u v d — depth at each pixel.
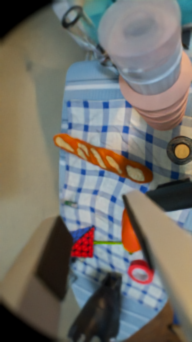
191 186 0.146
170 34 0.069
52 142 0.379
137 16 0.073
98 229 0.329
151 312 0.337
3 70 0.205
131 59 0.078
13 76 0.227
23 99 0.265
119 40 0.079
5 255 0.287
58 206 0.461
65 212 0.356
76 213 0.344
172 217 0.263
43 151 0.357
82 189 0.322
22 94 0.259
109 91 0.258
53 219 0.057
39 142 0.338
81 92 0.278
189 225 0.256
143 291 0.326
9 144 0.264
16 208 0.309
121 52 0.079
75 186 0.327
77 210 0.340
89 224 0.336
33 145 0.323
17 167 0.294
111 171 0.263
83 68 0.267
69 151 0.286
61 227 0.057
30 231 0.360
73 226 0.357
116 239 0.318
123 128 0.263
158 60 0.074
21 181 0.311
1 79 0.208
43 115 0.328
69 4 0.159
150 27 0.082
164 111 0.140
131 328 0.386
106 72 0.253
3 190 0.270
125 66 0.081
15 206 0.305
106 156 0.257
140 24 0.080
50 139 0.370
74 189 0.330
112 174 0.288
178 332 0.386
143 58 0.076
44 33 0.248
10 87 0.230
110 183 0.293
